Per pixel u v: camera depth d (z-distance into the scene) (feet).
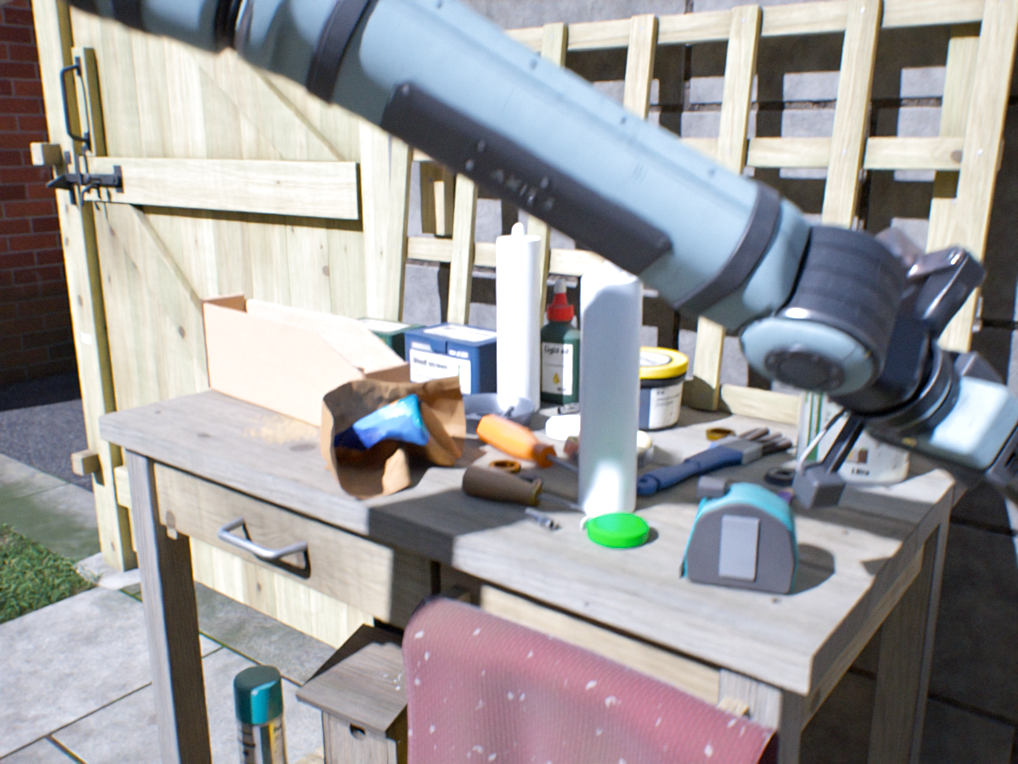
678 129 3.709
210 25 1.536
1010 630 3.319
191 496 3.318
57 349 14.314
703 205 1.628
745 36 3.290
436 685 2.400
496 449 3.088
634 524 2.382
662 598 2.084
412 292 4.814
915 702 3.221
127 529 7.733
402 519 2.526
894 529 2.449
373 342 3.303
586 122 1.594
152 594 3.600
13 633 6.861
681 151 1.651
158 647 3.659
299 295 5.750
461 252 4.171
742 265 1.643
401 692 3.916
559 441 3.179
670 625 2.044
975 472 1.892
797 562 2.076
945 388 1.837
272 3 1.489
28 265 13.769
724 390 3.486
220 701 6.022
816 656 1.869
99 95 6.675
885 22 3.038
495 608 2.503
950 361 1.865
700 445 3.124
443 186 4.427
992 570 3.315
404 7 1.525
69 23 6.725
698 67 3.606
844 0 3.113
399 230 4.394
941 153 2.966
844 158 3.114
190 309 6.391
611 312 2.383
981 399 1.830
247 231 5.940
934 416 1.861
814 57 3.330
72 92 6.818
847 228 1.745
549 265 3.930
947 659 3.481
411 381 3.893
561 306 3.517
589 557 2.289
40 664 6.454
